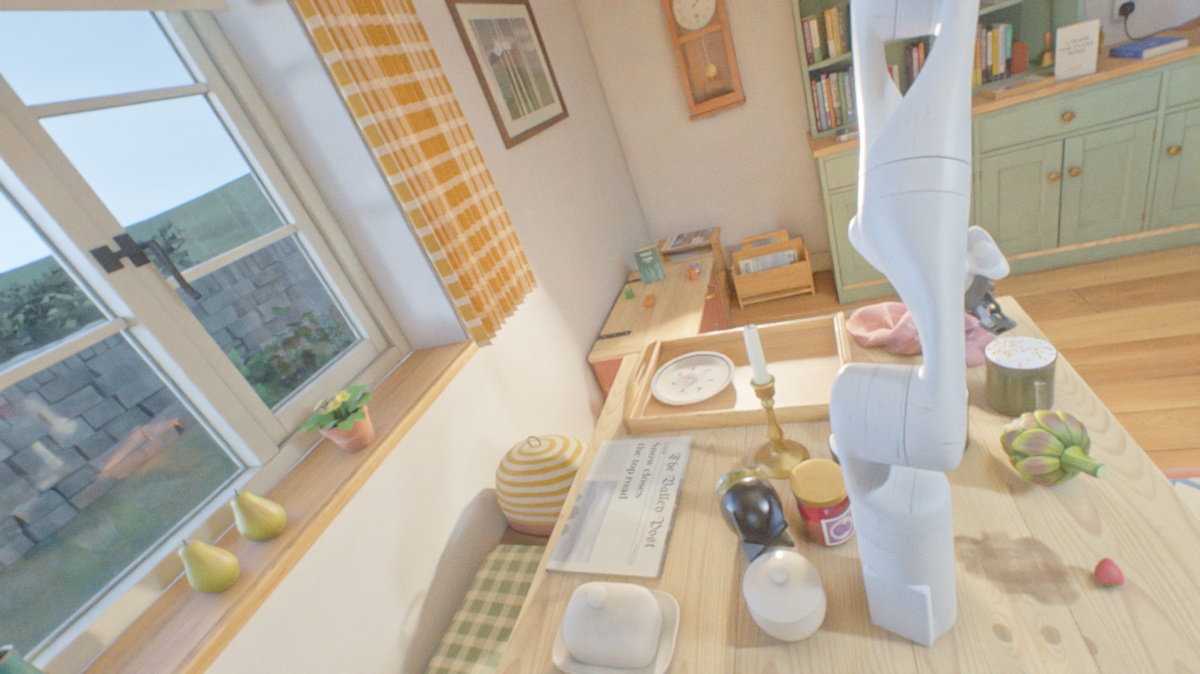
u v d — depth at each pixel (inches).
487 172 54.18
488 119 65.51
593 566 30.82
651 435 40.03
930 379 16.81
